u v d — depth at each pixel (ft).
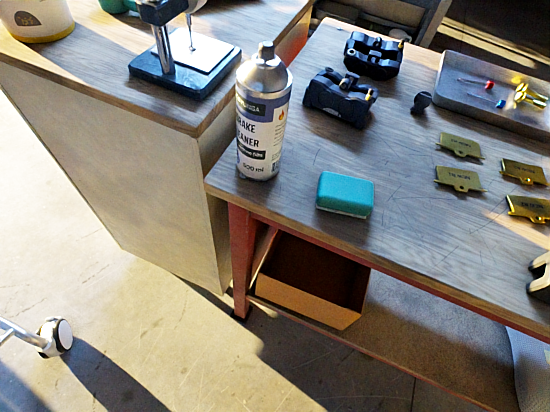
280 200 1.460
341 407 3.275
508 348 2.833
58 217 4.112
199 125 1.413
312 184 1.535
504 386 2.650
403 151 1.741
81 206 4.239
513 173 1.705
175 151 1.607
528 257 1.439
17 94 1.803
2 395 3.018
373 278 3.065
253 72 1.078
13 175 4.393
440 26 8.524
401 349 2.722
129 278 3.772
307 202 1.471
